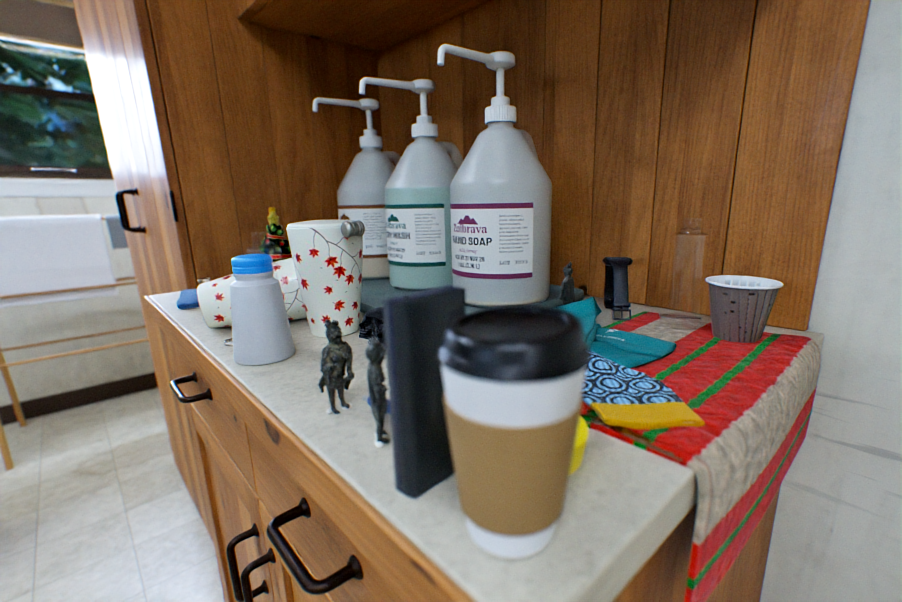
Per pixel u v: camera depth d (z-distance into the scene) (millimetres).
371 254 887
